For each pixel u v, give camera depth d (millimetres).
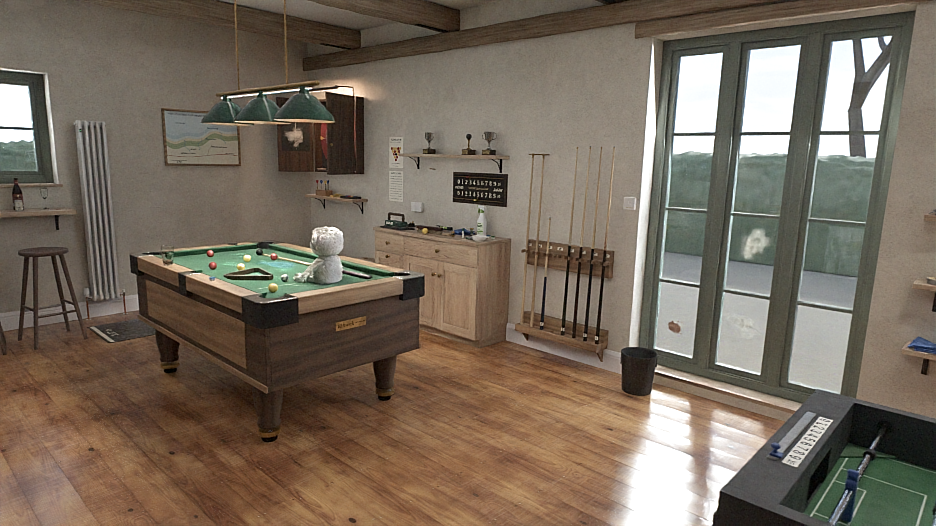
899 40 3125
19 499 2594
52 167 5167
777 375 3722
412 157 5618
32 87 5003
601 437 3311
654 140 4088
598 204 4291
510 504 2649
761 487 1180
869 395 3259
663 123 4040
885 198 3228
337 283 3448
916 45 2946
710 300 3957
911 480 1459
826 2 3159
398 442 3195
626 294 4219
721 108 3787
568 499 2699
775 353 3712
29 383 3865
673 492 2777
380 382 3699
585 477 2890
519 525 2499
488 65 4849
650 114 3992
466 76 5028
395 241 5282
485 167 4999
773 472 1239
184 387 3863
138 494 2654
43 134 5087
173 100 5672
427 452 3095
